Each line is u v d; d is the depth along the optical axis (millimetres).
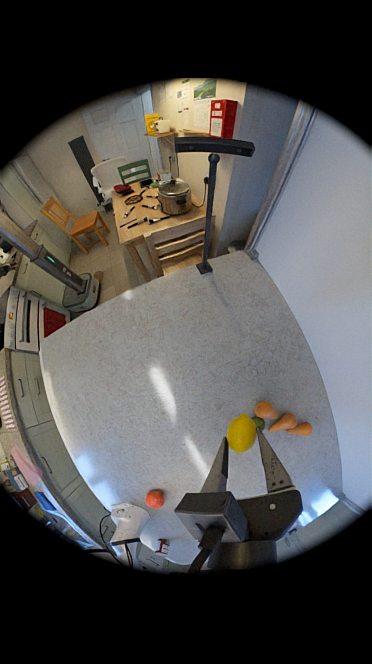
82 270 1630
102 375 489
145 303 564
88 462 379
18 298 672
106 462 389
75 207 1625
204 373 499
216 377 496
